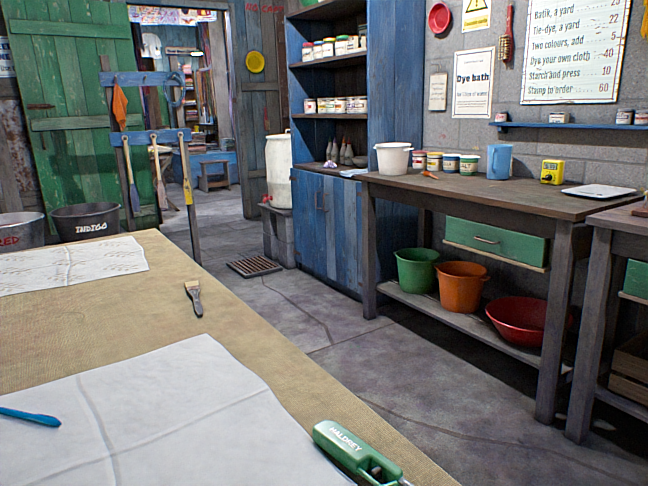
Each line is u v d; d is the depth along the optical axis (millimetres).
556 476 1540
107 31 3935
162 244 1481
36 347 862
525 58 2071
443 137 2572
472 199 1840
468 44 2320
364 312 2688
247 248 4102
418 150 2709
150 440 607
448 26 2402
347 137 3299
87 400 696
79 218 2635
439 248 2761
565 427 1762
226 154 7207
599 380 1704
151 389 717
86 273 1239
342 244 2897
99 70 3977
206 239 4427
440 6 2401
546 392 1741
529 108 2108
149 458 576
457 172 2384
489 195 1817
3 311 1024
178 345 845
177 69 3214
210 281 1151
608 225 1416
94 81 3971
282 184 3425
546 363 1718
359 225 2703
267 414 649
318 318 2726
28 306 1047
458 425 1795
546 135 2064
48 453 591
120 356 820
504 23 2134
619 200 1655
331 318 2720
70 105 3895
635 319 1891
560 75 1953
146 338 880
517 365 2177
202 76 7447
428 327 2569
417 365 2208
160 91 11881
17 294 1117
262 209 3726
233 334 882
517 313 2152
